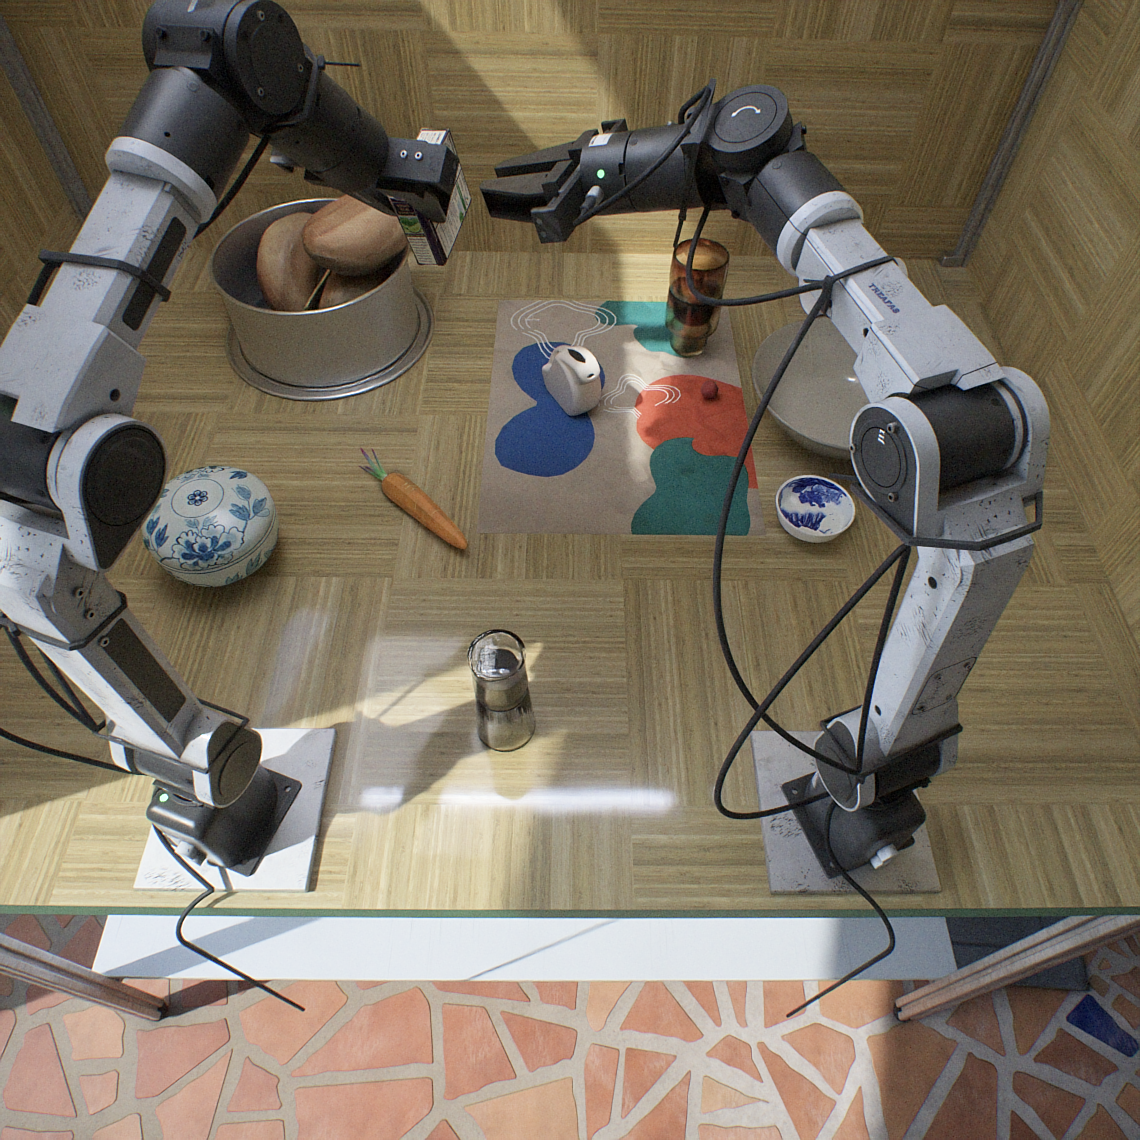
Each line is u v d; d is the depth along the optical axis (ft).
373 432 3.377
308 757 2.518
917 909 2.337
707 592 2.949
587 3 3.241
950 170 3.803
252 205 3.921
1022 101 3.507
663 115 3.597
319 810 2.423
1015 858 2.415
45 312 1.390
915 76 3.467
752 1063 4.473
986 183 3.829
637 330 3.796
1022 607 2.941
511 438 3.373
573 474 3.264
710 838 2.432
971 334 1.543
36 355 1.363
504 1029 4.546
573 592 2.936
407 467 3.268
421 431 3.386
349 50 3.372
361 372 3.511
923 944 4.155
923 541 1.494
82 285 1.396
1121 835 2.461
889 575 3.011
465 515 3.131
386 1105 4.317
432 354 3.668
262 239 3.515
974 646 1.732
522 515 3.136
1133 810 2.508
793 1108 4.353
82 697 2.648
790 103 3.557
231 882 2.295
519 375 3.597
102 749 2.546
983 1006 4.661
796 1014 4.619
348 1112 4.293
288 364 3.412
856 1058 4.500
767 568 3.017
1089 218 3.147
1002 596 1.613
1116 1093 4.421
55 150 3.627
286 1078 4.379
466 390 3.536
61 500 1.360
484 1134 4.254
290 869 2.321
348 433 3.370
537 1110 4.323
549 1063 4.451
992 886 2.366
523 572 2.982
